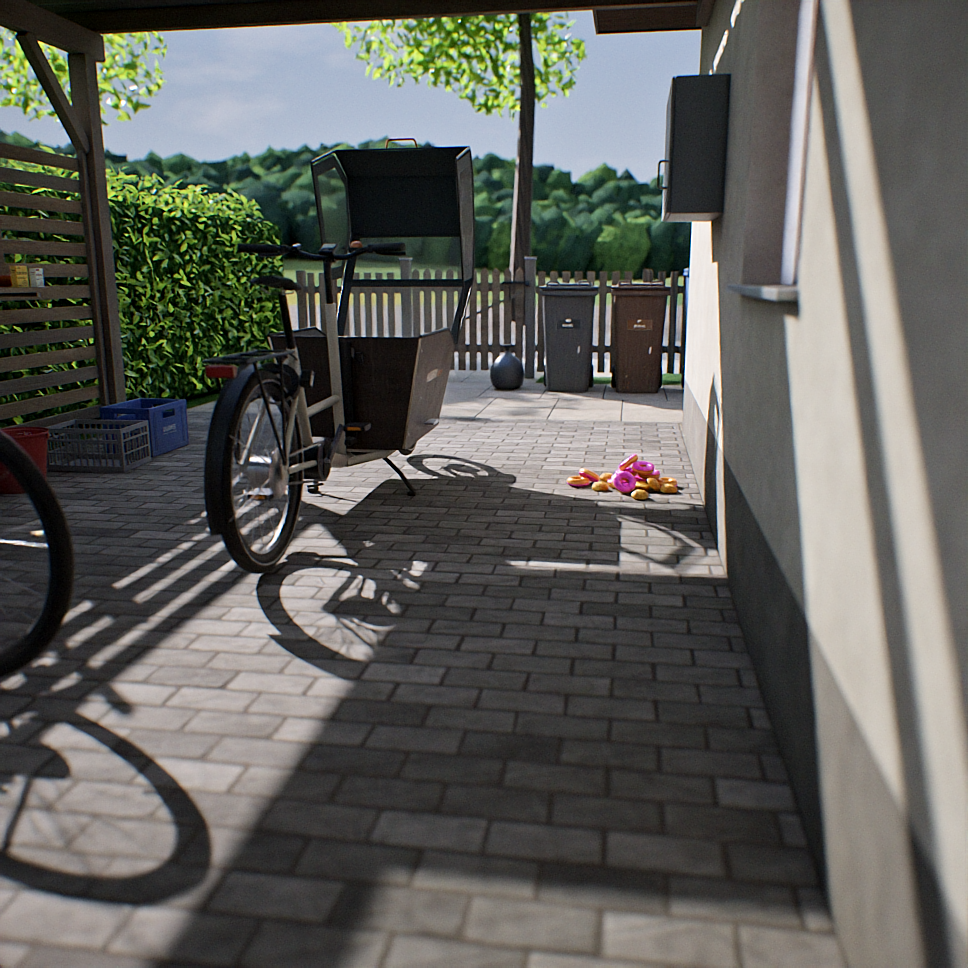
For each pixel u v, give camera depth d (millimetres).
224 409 2704
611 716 2045
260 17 4904
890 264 1205
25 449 4105
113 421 4849
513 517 3722
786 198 2759
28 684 2215
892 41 1232
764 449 2251
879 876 1160
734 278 3041
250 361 2697
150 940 1358
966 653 895
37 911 1420
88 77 4998
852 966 1274
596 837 1605
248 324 8015
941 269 1005
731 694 2149
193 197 7369
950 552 948
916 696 1040
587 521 3659
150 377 6541
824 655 1515
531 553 3242
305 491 4188
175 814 1675
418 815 1671
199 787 1765
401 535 3476
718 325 3541
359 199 4886
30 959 1322
